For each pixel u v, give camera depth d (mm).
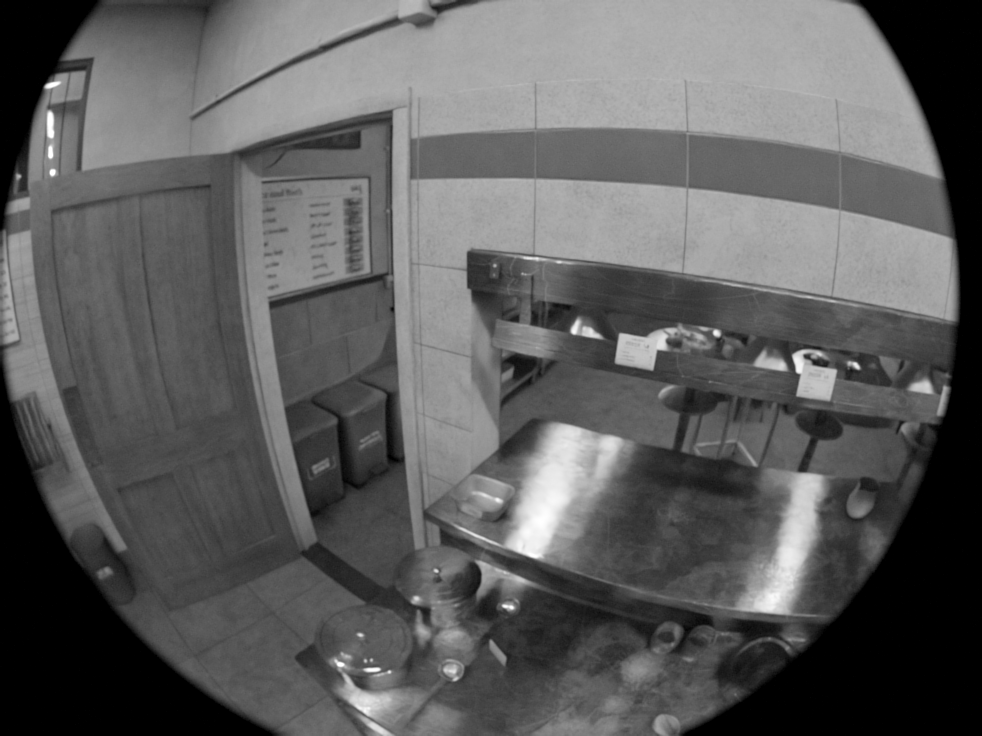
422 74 949
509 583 1049
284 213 2387
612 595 903
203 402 1532
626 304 773
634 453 1146
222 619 1380
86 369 1090
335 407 2533
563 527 872
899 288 477
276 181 2297
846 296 551
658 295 736
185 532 1439
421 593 872
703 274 706
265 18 1279
